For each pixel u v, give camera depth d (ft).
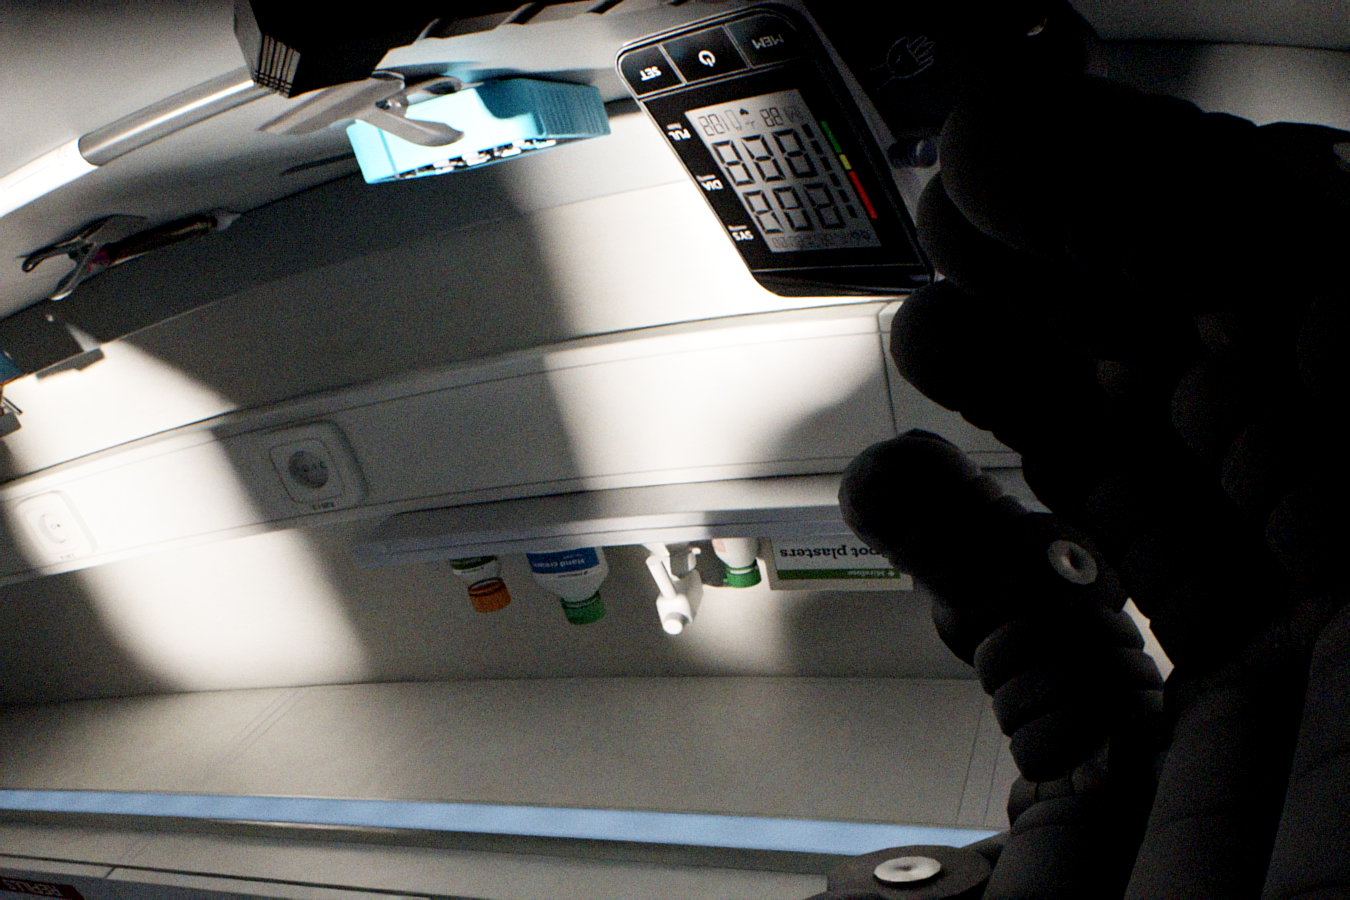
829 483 1.994
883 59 0.812
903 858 0.340
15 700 4.082
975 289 0.197
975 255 0.185
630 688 2.860
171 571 3.118
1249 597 0.216
